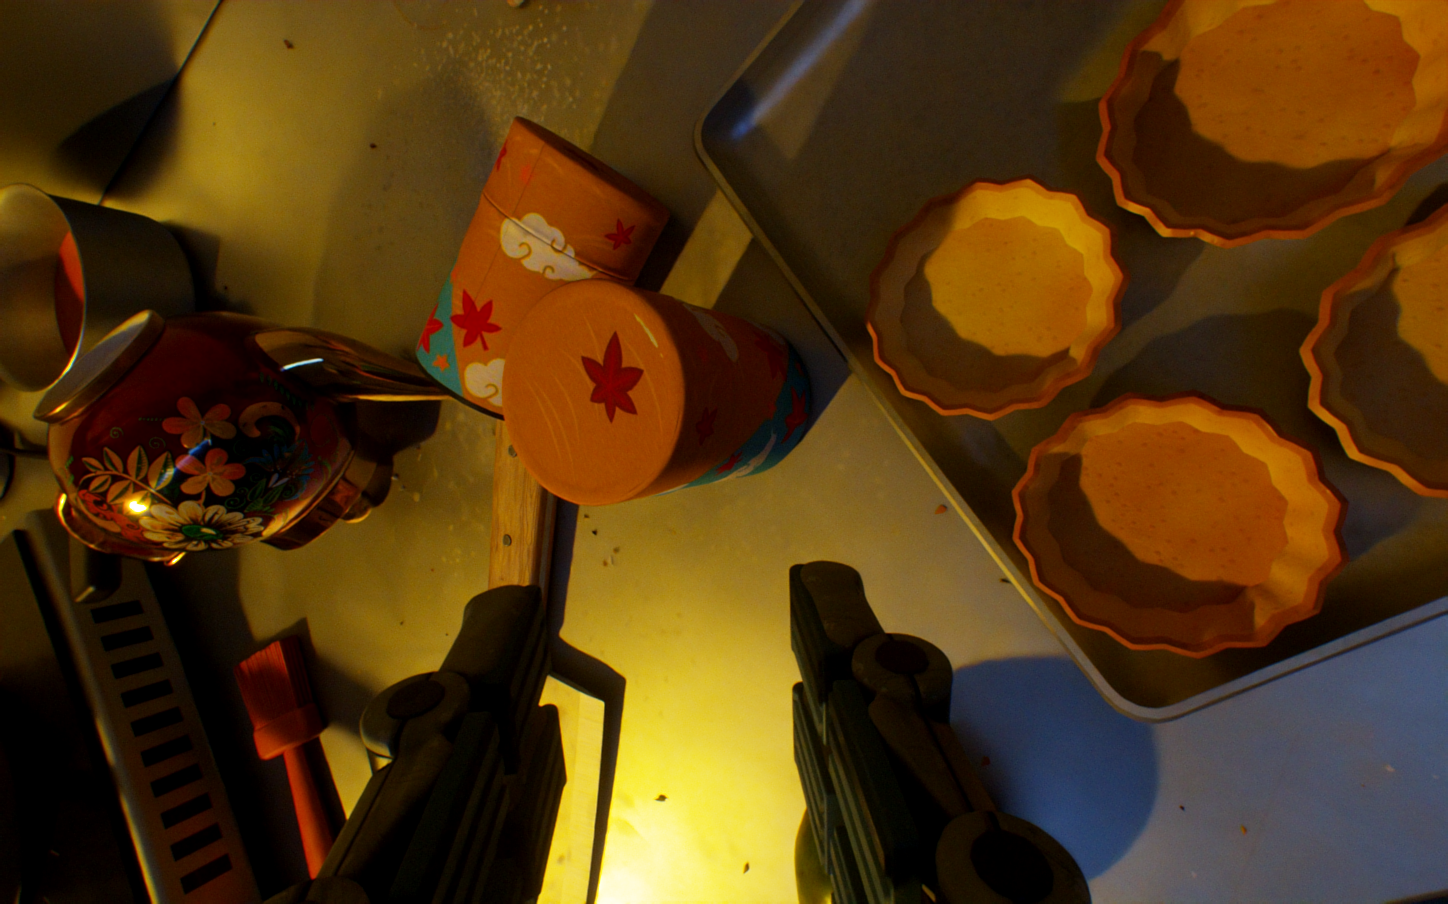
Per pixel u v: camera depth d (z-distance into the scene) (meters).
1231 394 0.258
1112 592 0.270
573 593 0.395
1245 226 0.242
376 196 0.449
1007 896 0.078
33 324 0.548
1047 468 0.268
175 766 0.499
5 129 0.505
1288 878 0.260
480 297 0.314
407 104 0.433
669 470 0.232
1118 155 0.255
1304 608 0.233
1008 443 0.289
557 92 0.384
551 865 0.397
